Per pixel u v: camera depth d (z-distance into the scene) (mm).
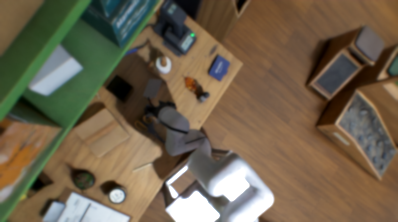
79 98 539
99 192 1040
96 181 1033
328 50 2185
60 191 999
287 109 2205
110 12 432
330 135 2281
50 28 248
